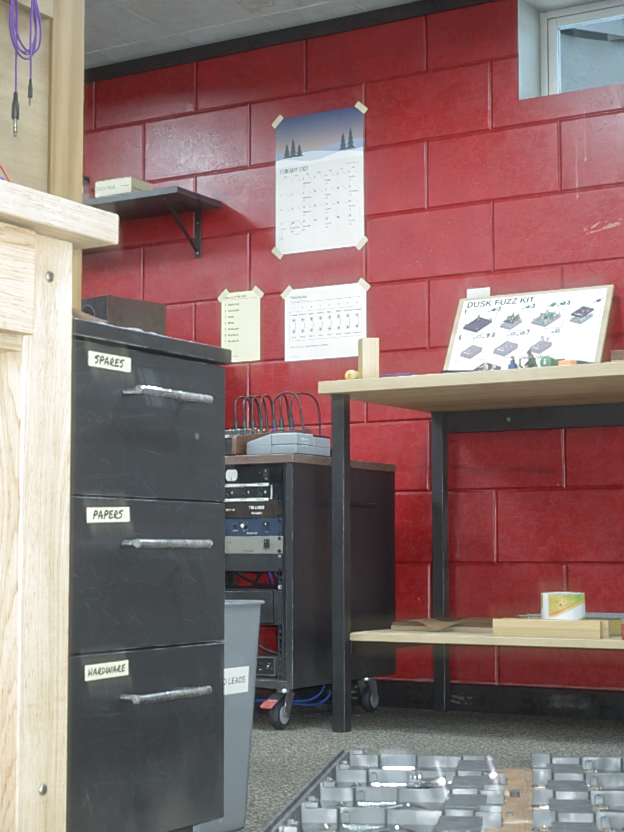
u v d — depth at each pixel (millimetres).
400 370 4439
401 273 4460
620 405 4061
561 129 4239
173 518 2158
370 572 4134
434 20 4466
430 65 4462
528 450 4219
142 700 2006
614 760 2154
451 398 3940
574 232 4197
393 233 4484
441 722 3972
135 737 2061
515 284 4275
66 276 1896
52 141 2755
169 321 4871
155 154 4949
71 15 2818
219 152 4821
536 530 4190
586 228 4181
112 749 2017
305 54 4685
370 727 3862
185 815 2151
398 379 3705
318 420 4566
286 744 3523
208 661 2216
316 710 4209
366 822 1726
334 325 4561
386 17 4540
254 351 4698
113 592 2034
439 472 4287
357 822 1727
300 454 3840
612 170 4155
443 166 4416
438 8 4454
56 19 2780
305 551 3846
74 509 1973
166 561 2139
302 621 3818
